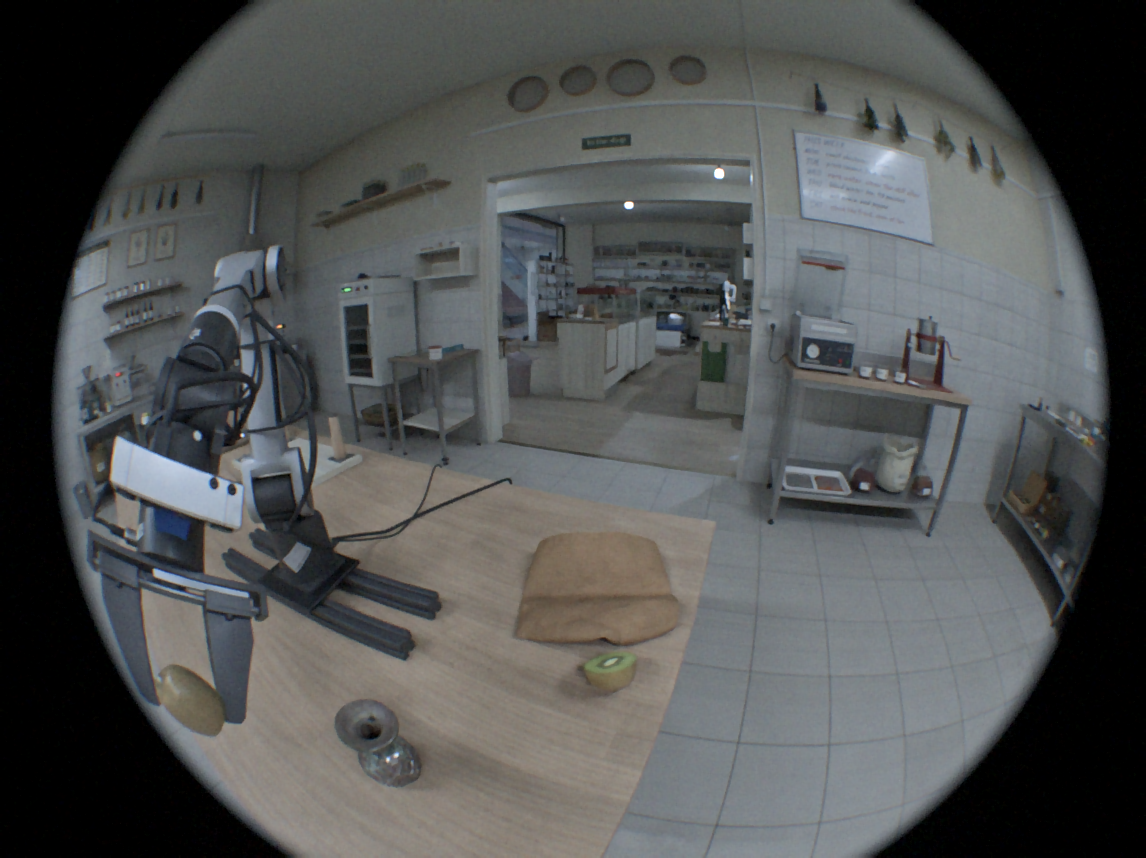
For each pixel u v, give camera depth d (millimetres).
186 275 2538
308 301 4023
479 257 3011
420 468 904
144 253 1848
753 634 1373
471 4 1376
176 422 160
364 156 3178
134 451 96
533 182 6275
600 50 2107
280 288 375
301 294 4059
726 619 1481
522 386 4933
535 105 2431
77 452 1171
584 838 187
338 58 1572
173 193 1796
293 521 400
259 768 161
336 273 3704
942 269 1742
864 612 1343
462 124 2721
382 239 3338
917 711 727
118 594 73
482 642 429
